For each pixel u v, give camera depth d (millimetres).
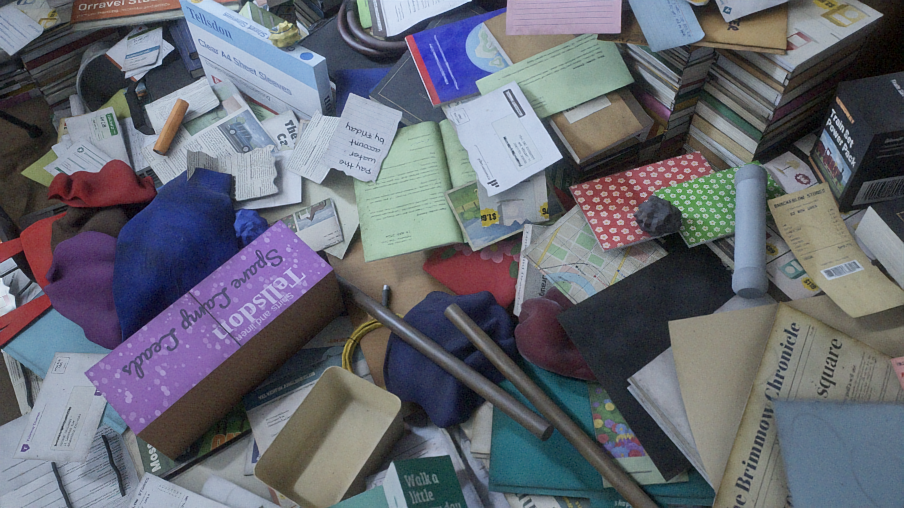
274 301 962
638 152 1079
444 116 1113
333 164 1075
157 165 1195
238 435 1008
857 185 905
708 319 846
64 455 1018
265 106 1302
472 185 1046
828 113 928
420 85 1137
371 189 1065
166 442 945
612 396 872
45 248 1184
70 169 1482
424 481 769
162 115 1240
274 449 914
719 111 1017
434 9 1171
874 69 1191
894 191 923
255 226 1105
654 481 855
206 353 926
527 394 888
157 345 931
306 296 979
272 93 1254
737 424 830
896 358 842
